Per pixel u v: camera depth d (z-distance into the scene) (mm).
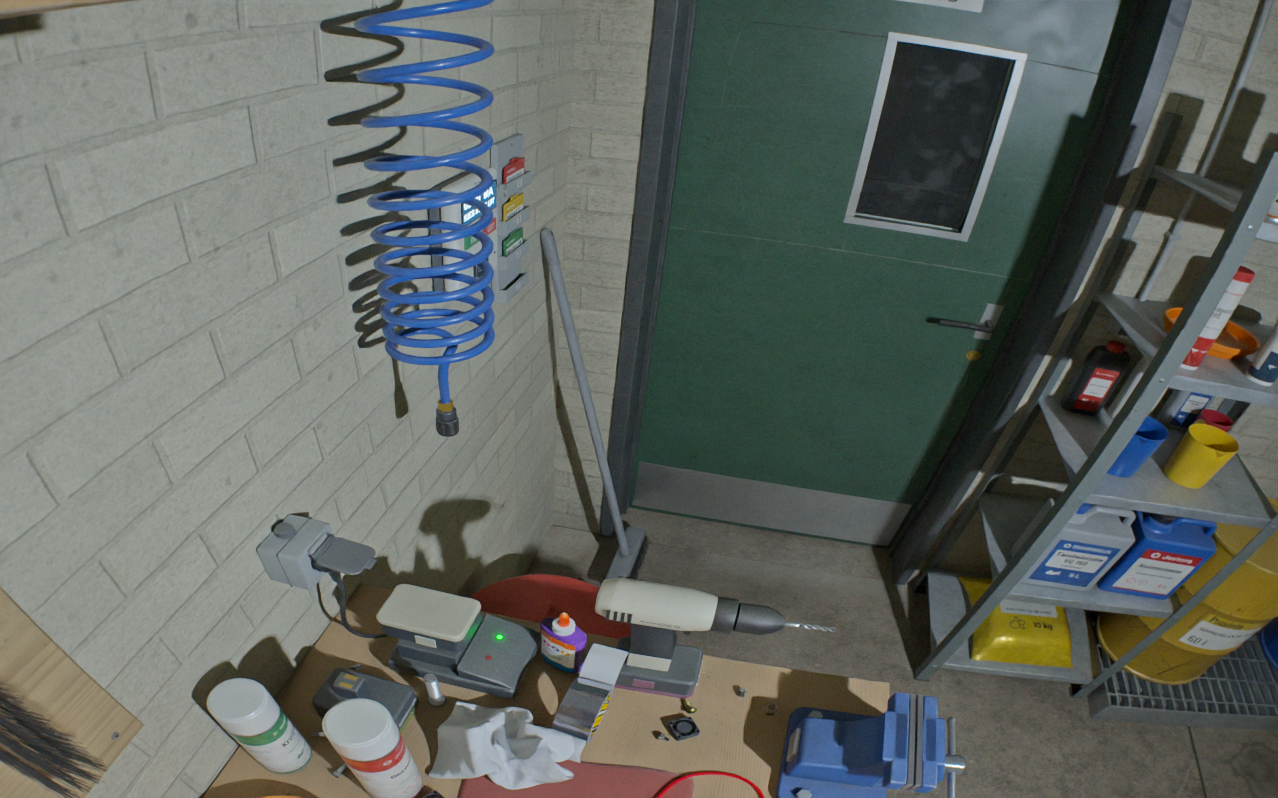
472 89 683
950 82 6244
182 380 609
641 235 1602
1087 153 1345
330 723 622
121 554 571
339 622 991
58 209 433
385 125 627
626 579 833
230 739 776
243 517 745
